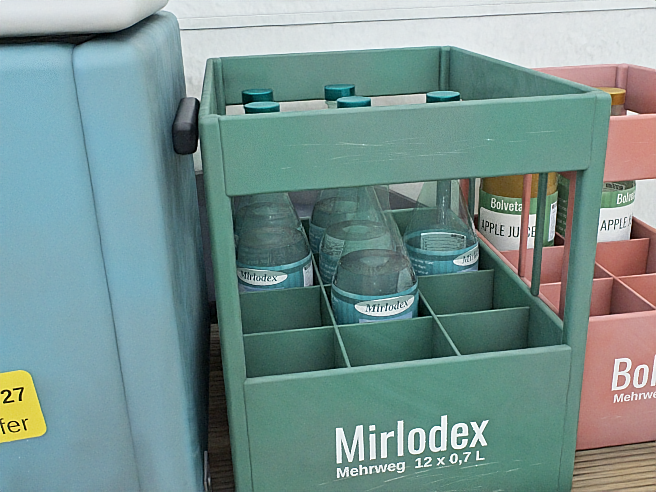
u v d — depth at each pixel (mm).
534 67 898
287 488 545
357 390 523
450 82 797
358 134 457
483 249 735
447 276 701
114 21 380
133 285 430
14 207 404
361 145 459
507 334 633
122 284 429
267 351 604
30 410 447
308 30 843
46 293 424
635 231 837
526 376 540
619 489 605
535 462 571
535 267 612
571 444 570
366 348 617
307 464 539
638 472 624
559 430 563
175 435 472
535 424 557
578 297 523
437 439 549
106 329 439
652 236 803
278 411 520
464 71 747
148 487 482
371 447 542
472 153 472
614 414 645
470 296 713
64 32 384
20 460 460
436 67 803
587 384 629
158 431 467
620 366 627
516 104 465
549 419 558
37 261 416
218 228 465
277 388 513
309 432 530
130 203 412
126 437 468
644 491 602
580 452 653
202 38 829
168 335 448
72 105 391
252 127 445
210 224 465
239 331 494
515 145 475
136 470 479
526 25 879
